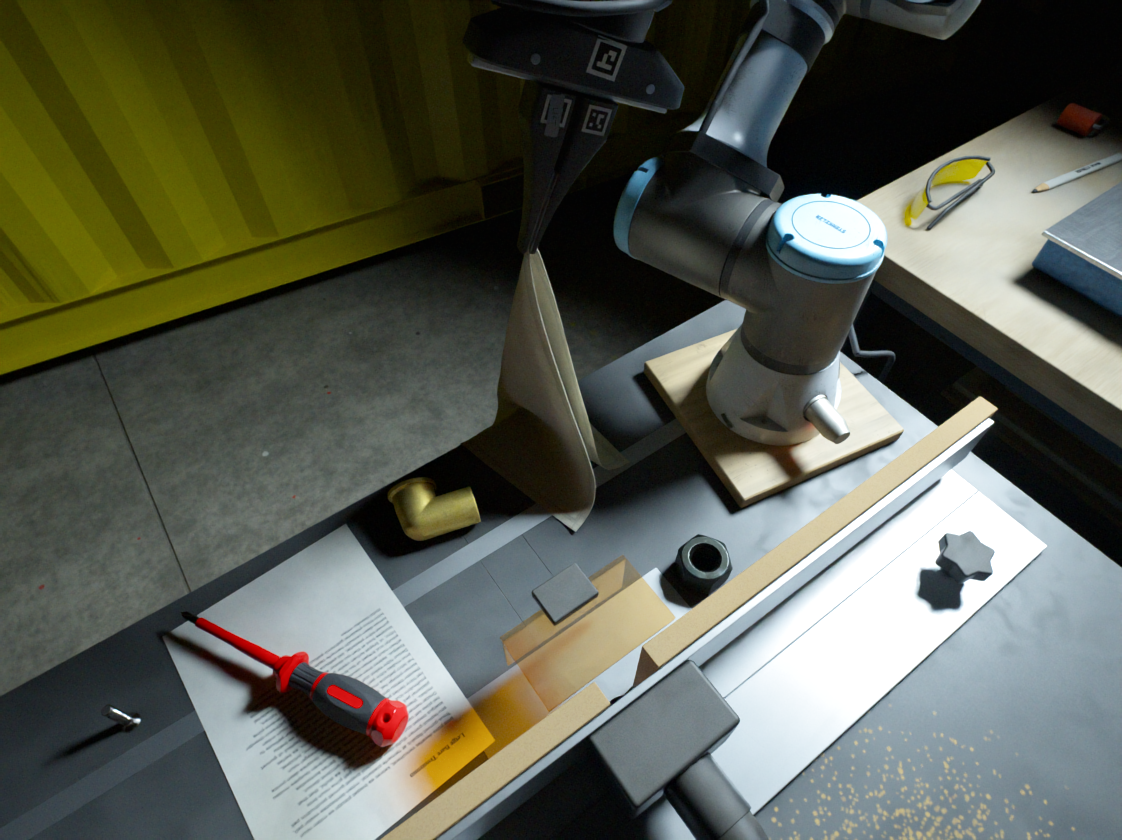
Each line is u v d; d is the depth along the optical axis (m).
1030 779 0.499
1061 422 0.795
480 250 2.257
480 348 1.993
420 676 0.545
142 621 0.574
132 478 1.731
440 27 1.704
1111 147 0.990
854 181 2.476
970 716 0.525
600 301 2.108
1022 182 0.940
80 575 1.573
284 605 0.581
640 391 0.721
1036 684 0.539
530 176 0.448
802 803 0.491
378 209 1.971
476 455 0.670
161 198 1.677
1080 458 1.448
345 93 1.705
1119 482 1.412
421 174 2.002
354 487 1.711
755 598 0.494
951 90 2.767
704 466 0.664
